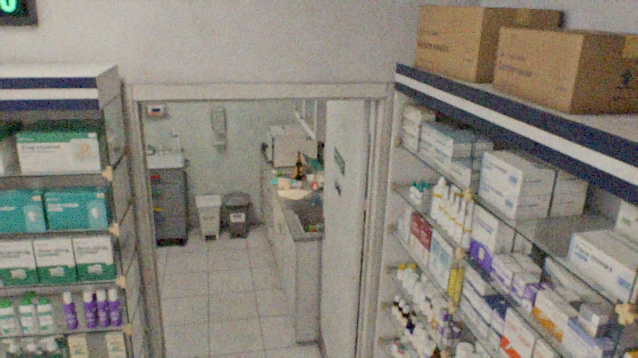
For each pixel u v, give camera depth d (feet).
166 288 14.413
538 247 5.269
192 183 17.746
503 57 4.340
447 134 5.458
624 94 3.549
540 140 3.606
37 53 5.586
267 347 12.070
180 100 6.098
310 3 6.035
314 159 15.489
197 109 16.904
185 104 16.763
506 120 4.018
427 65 5.726
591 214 4.586
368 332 7.911
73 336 5.787
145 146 6.378
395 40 6.411
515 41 4.147
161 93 5.988
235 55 6.058
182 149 17.076
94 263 5.492
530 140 3.732
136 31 5.731
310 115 13.629
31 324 5.617
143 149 6.386
